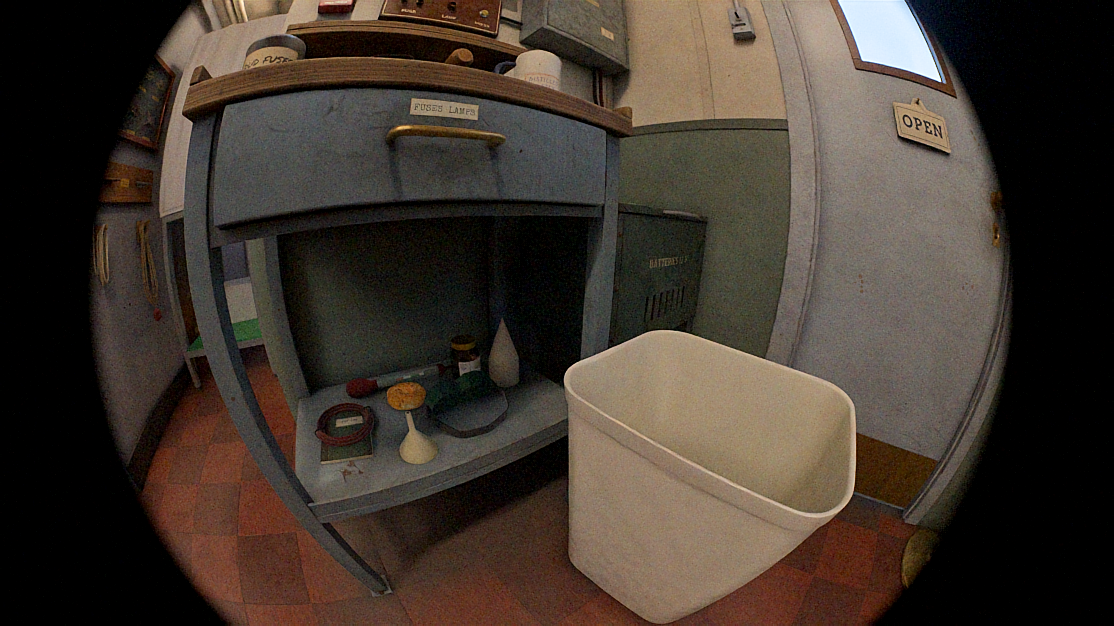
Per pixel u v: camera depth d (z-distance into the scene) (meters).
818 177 0.483
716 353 0.454
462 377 0.566
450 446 0.449
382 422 0.478
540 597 0.373
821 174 0.490
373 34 0.341
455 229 0.707
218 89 0.081
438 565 0.421
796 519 0.125
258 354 1.117
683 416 0.510
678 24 0.630
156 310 0.375
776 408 0.363
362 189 0.222
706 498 0.203
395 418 0.498
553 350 1.017
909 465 0.232
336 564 0.326
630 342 0.472
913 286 0.305
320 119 0.175
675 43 0.670
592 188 0.400
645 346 0.503
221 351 0.154
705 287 0.806
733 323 0.745
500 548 0.496
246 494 0.360
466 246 0.737
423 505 0.587
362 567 0.280
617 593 0.342
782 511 0.137
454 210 0.308
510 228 0.806
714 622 0.241
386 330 0.645
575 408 0.328
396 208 0.266
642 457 0.262
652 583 0.268
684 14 0.597
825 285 0.538
